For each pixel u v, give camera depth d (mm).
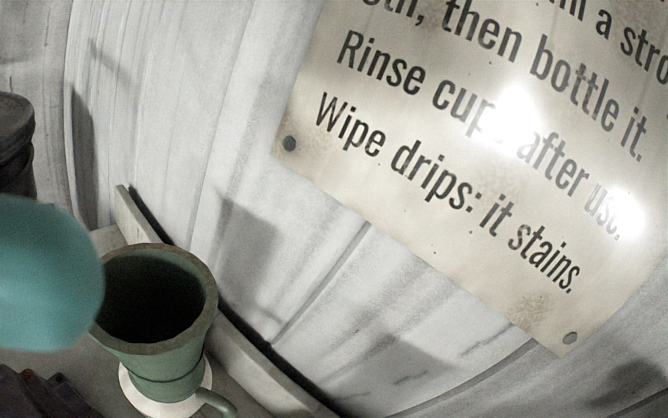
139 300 113
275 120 143
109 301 94
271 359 188
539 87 58
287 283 159
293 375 174
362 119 108
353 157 114
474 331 84
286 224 150
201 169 198
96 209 505
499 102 70
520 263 69
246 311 195
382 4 91
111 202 396
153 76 225
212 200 194
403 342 110
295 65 128
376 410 125
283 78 134
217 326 186
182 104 199
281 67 134
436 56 83
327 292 139
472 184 82
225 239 192
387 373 118
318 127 123
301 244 146
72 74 530
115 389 145
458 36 75
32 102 608
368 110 106
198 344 87
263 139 151
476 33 70
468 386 84
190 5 175
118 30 280
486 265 80
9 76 503
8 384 62
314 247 140
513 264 72
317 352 152
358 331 128
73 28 514
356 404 136
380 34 95
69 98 587
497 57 67
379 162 106
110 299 95
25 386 76
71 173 729
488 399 73
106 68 322
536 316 62
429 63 85
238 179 170
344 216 125
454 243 89
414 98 92
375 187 109
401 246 107
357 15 99
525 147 66
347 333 134
